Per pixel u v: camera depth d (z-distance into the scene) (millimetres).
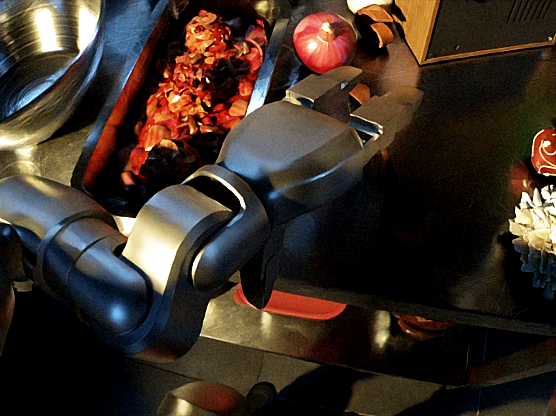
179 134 450
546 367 618
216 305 1082
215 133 450
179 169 406
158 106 476
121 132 460
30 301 1315
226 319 1066
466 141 459
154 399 1177
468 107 478
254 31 518
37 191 291
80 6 514
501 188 434
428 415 1118
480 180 439
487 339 1193
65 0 517
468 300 389
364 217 430
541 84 489
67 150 485
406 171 448
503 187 434
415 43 498
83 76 432
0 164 484
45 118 420
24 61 552
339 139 285
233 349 1229
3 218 273
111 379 1204
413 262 408
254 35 515
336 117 480
